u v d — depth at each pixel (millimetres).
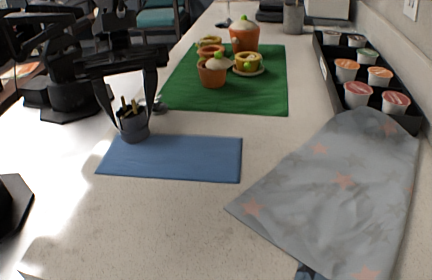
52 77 722
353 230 322
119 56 483
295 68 671
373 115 434
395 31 589
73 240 338
